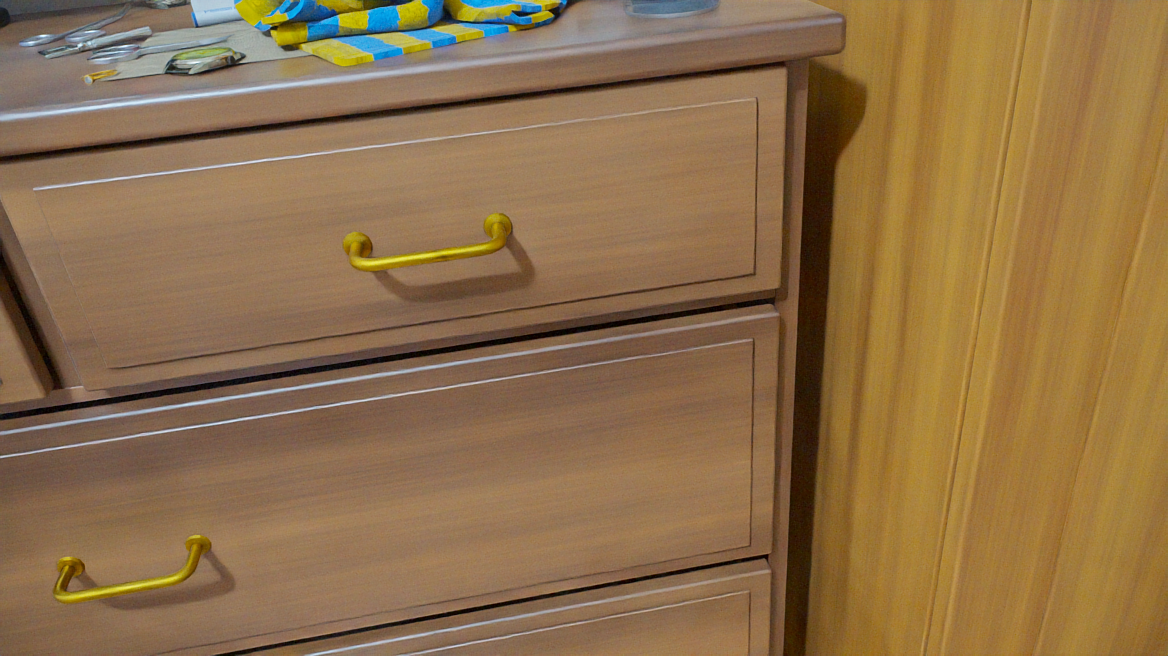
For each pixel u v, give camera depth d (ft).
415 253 1.618
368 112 1.628
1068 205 1.443
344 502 1.995
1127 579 1.916
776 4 1.767
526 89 1.601
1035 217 1.444
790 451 2.226
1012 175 1.435
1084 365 1.616
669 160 1.727
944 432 1.784
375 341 1.823
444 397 1.904
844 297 2.186
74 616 2.025
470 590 2.187
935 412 1.809
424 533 2.076
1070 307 1.546
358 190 1.654
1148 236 1.483
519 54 1.573
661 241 1.809
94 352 1.734
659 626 2.361
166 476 1.886
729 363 1.984
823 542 2.620
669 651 2.415
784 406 2.153
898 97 1.764
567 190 1.722
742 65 1.650
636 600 2.313
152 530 1.946
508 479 2.040
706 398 2.021
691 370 1.977
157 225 1.624
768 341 1.985
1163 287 1.541
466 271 1.770
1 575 1.938
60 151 1.563
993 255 1.523
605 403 1.981
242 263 1.686
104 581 1.991
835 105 2.068
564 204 1.735
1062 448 1.710
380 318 1.789
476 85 1.580
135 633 2.078
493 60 1.567
